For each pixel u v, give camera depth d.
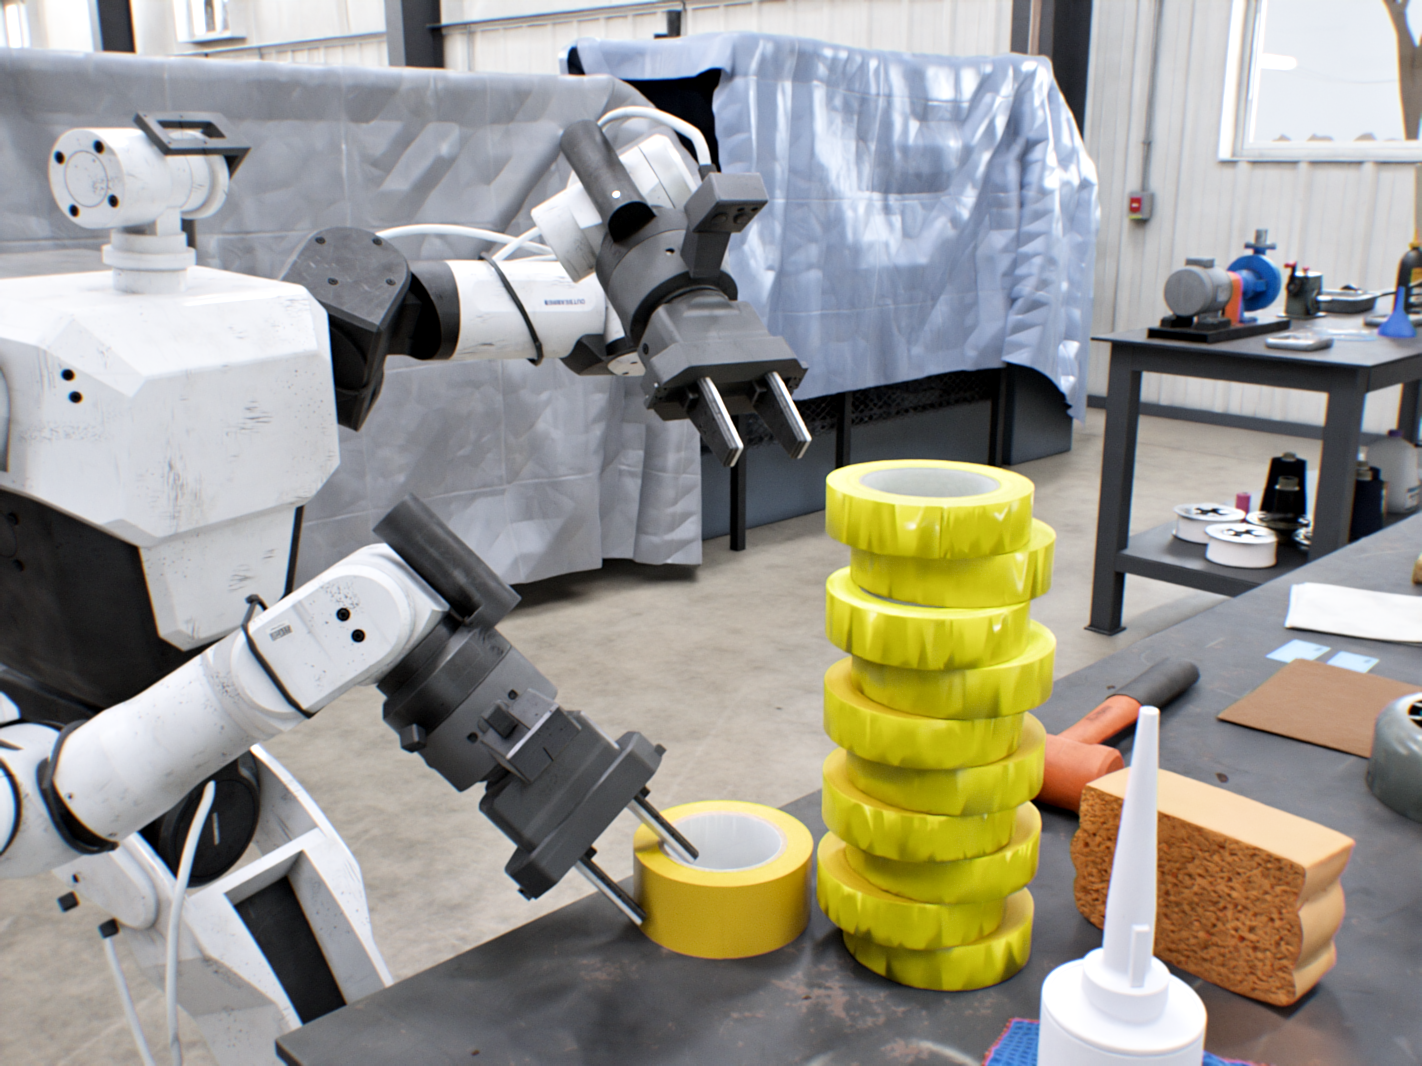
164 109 3.258
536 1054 0.773
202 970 1.062
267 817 1.201
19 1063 2.130
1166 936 0.859
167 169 0.974
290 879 1.163
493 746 0.774
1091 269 6.311
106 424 0.923
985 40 7.809
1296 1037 0.789
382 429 3.824
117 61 3.159
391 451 3.854
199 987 1.081
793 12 8.738
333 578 0.801
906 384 5.839
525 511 4.149
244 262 3.468
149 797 0.832
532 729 0.762
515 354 1.300
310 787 3.062
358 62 12.349
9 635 1.036
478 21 10.900
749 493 5.147
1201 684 1.318
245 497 1.031
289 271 1.152
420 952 2.429
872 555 0.789
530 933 0.893
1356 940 0.887
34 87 3.049
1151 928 0.426
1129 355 3.844
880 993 0.830
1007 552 0.769
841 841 0.886
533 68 10.669
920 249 5.186
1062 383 6.076
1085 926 0.903
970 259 5.514
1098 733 1.137
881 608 0.768
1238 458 6.432
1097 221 6.287
